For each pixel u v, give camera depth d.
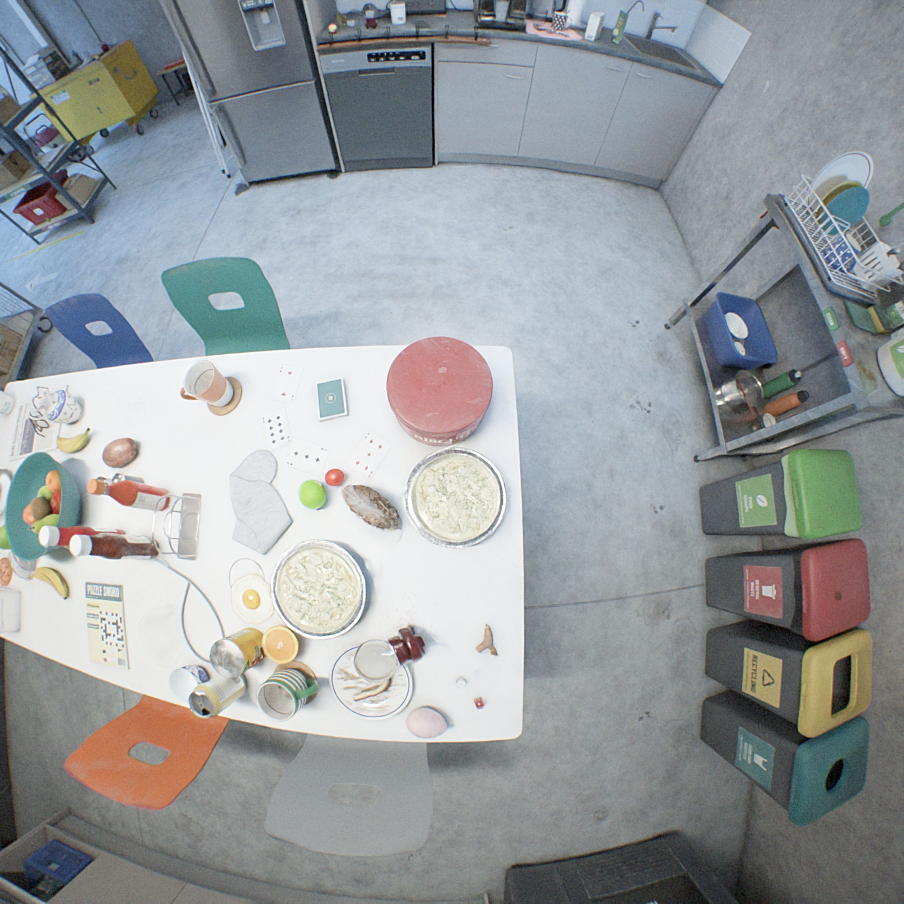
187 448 0.703
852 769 0.543
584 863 0.882
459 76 1.384
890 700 0.577
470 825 1.024
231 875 0.868
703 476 1.453
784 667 0.789
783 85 0.831
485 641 0.600
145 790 0.460
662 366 1.603
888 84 0.461
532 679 1.221
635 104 1.420
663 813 1.005
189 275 0.817
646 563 1.348
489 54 1.254
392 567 0.649
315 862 0.936
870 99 0.534
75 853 0.677
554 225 1.845
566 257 1.774
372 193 1.901
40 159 1.495
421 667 0.598
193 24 0.866
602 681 1.212
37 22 1.276
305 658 0.595
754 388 1.262
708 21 1.044
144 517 0.656
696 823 0.972
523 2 1.037
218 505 0.671
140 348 1.009
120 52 1.645
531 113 1.587
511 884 0.826
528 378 1.563
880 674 0.640
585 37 1.158
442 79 1.403
